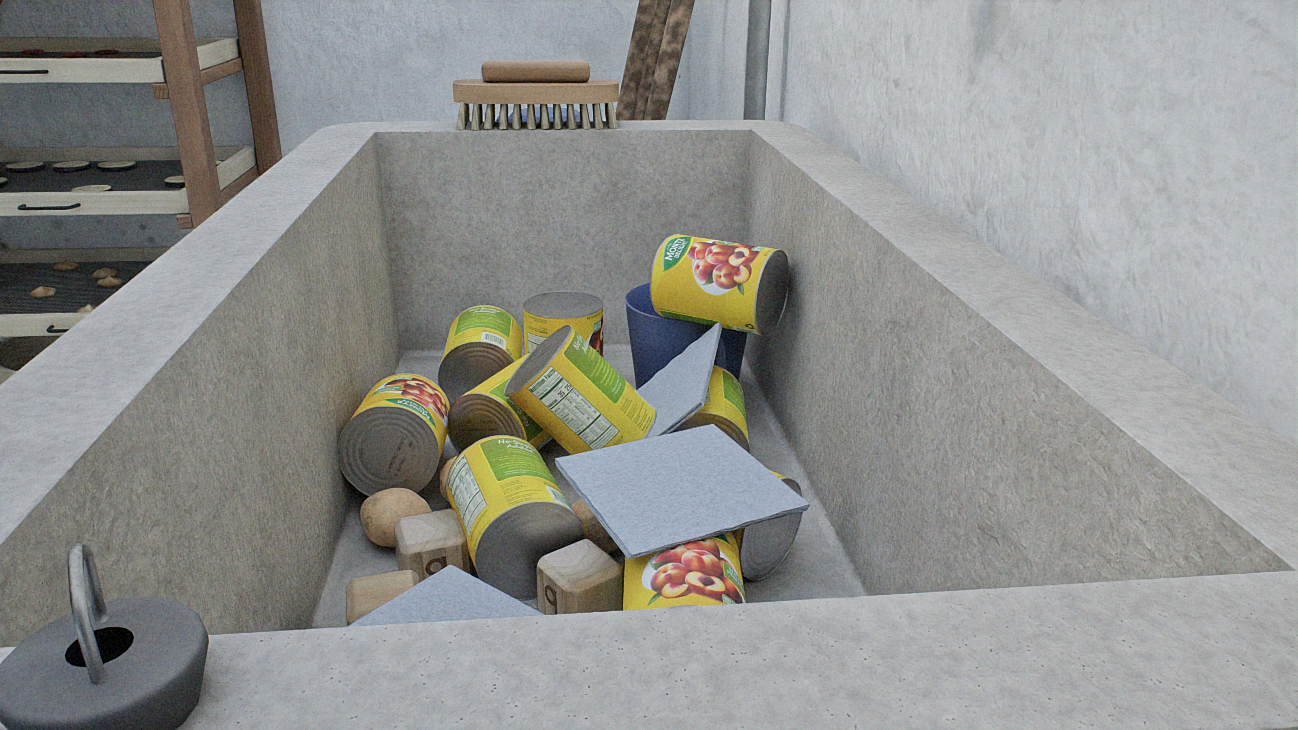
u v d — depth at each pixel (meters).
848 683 0.236
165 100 1.846
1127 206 0.494
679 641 0.249
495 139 0.975
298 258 0.643
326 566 0.670
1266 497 0.320
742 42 1.408
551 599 0.614
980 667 0.242
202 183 1.488
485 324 0.924
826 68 1.001
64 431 0.354
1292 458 0.346
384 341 0.944
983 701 0.231
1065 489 0.408
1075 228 0.543
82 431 0.354
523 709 0.226
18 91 1.811
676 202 1.019
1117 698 0.232
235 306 0.511
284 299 0.604
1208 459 0.345
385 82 1.876
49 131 1.845
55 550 0.319
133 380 0.396
